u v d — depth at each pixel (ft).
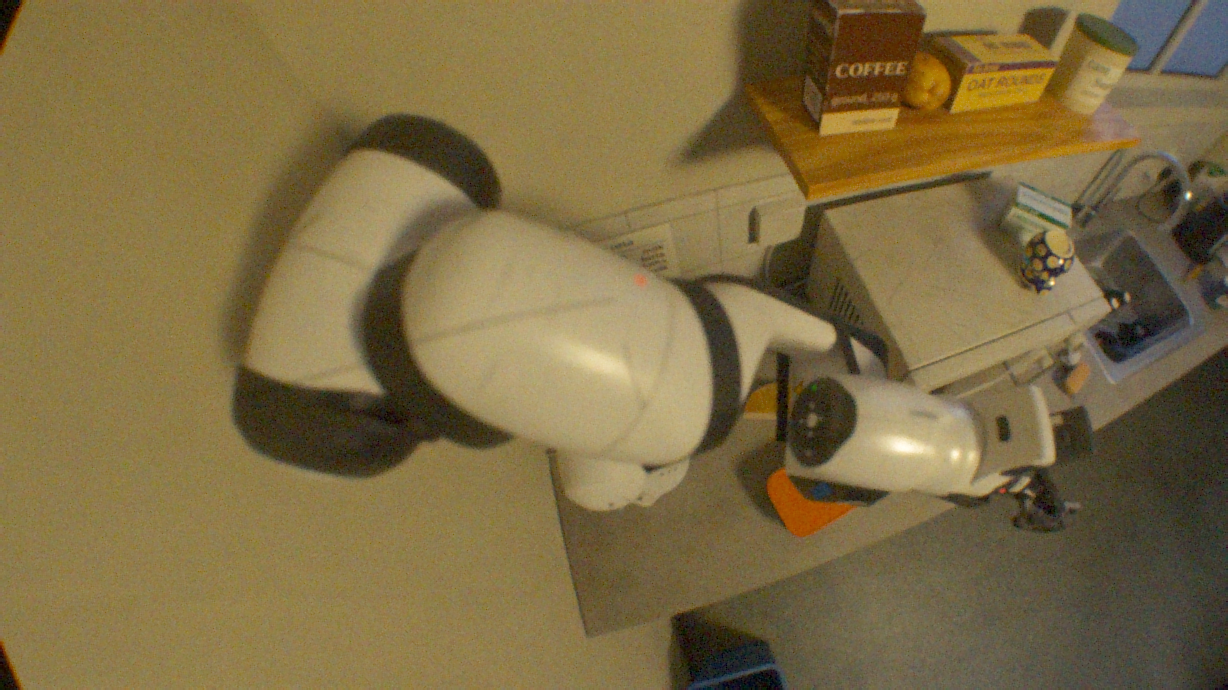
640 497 2.557
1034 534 5.116
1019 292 2.210
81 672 0.205
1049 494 1.220
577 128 1.653
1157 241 3.644
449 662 1.082
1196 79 2.810
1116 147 1.748
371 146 0.576
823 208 2.632
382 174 0.574
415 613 1.038
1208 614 4.371
